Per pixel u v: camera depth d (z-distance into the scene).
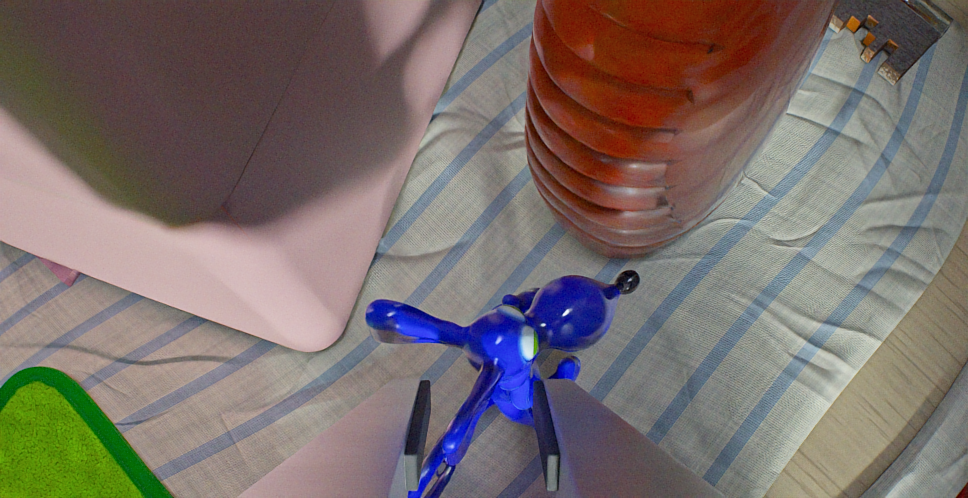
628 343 0.173
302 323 0.153
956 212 0.179
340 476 0.092
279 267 0.128
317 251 0.143
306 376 0.176
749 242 0.180
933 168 0.184
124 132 0.077
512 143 0.197
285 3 0.099
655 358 0.171
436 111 0.202
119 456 0.168
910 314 0.171
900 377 0.165
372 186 0.164
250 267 0.121
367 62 0.138
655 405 0.167
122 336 0.184
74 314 0.187
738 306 0.174
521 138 0.197
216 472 0.168
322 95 0.123
